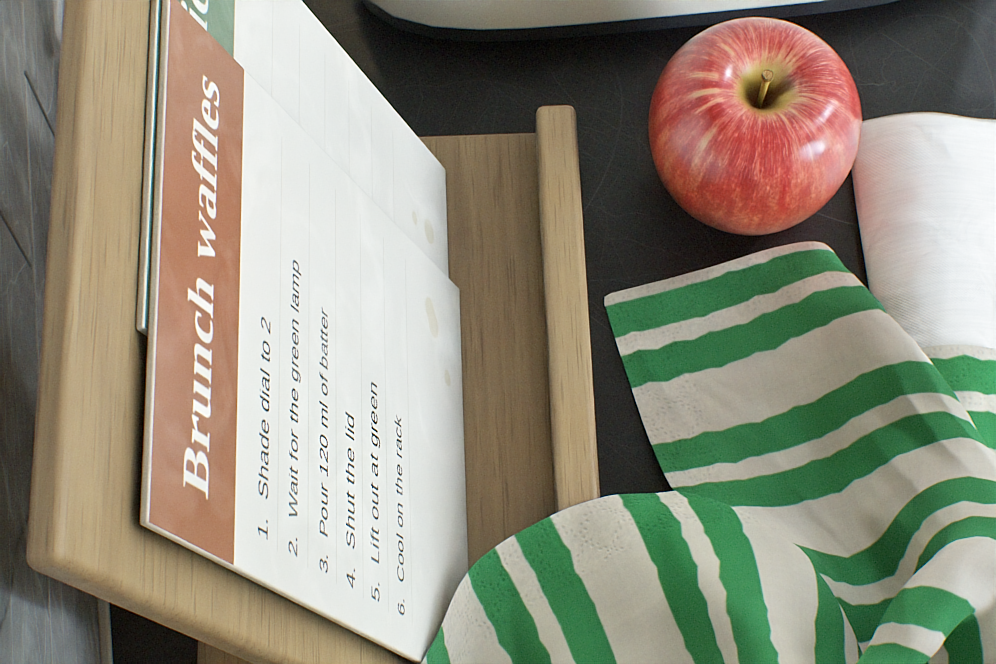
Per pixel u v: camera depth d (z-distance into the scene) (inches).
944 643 22.31
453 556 23.82
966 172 26.60
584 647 23.04
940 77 27.97
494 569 23.47
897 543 23.94
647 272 26.67
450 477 24.22
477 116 27.73
